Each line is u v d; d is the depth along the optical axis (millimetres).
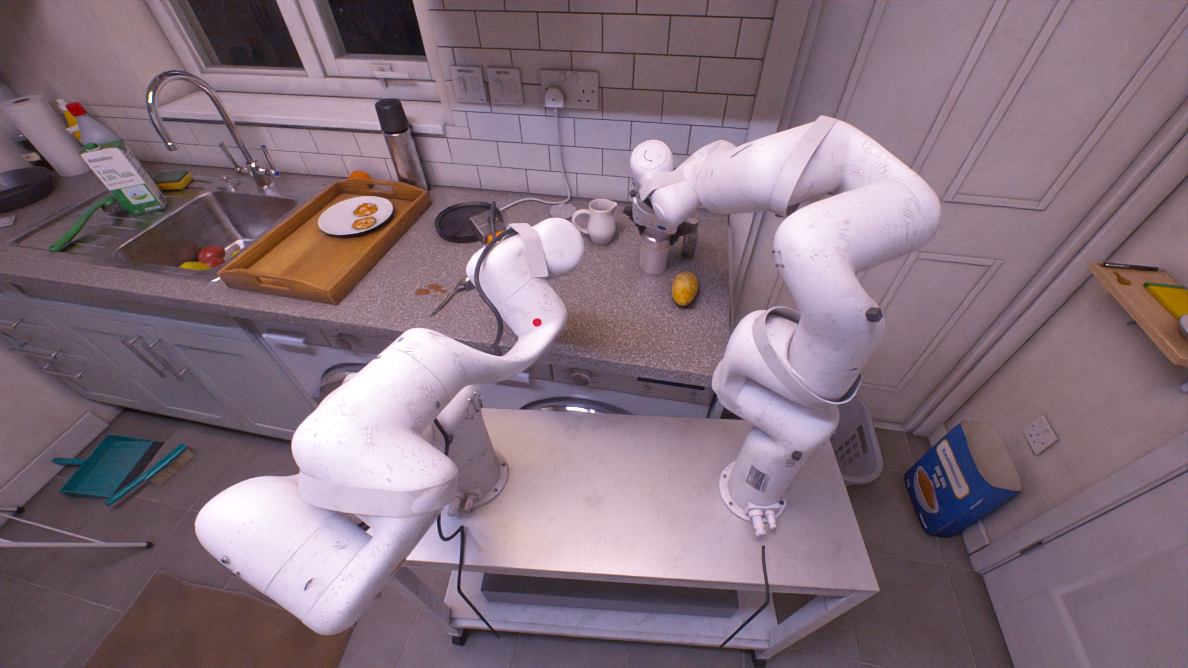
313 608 378
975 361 1479
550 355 912
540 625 1177
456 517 830
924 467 1538
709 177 586
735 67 1010
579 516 828
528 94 1144
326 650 1304
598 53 1046
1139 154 998
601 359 890
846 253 419
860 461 1505
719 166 564
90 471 1720
